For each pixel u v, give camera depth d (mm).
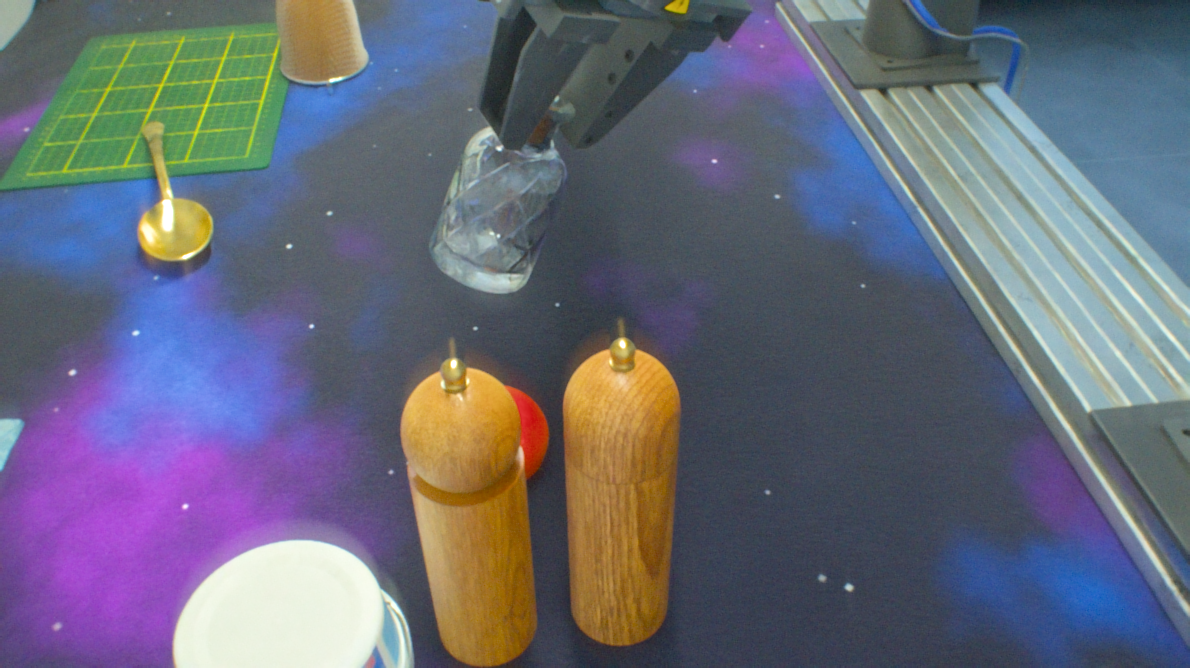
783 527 525
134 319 662
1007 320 612
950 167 725
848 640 472
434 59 962
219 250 722
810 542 517
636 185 784
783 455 564
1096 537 517
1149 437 508
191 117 874
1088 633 473
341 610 434
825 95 899
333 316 662
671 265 703
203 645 420
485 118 469
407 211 758
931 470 554
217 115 876
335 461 563
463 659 463
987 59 2582
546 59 426
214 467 560
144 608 488
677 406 393
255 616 431
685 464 560
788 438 574
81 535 523
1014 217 674
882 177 791
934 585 496
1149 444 504
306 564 452
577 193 775
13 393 607
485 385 381
